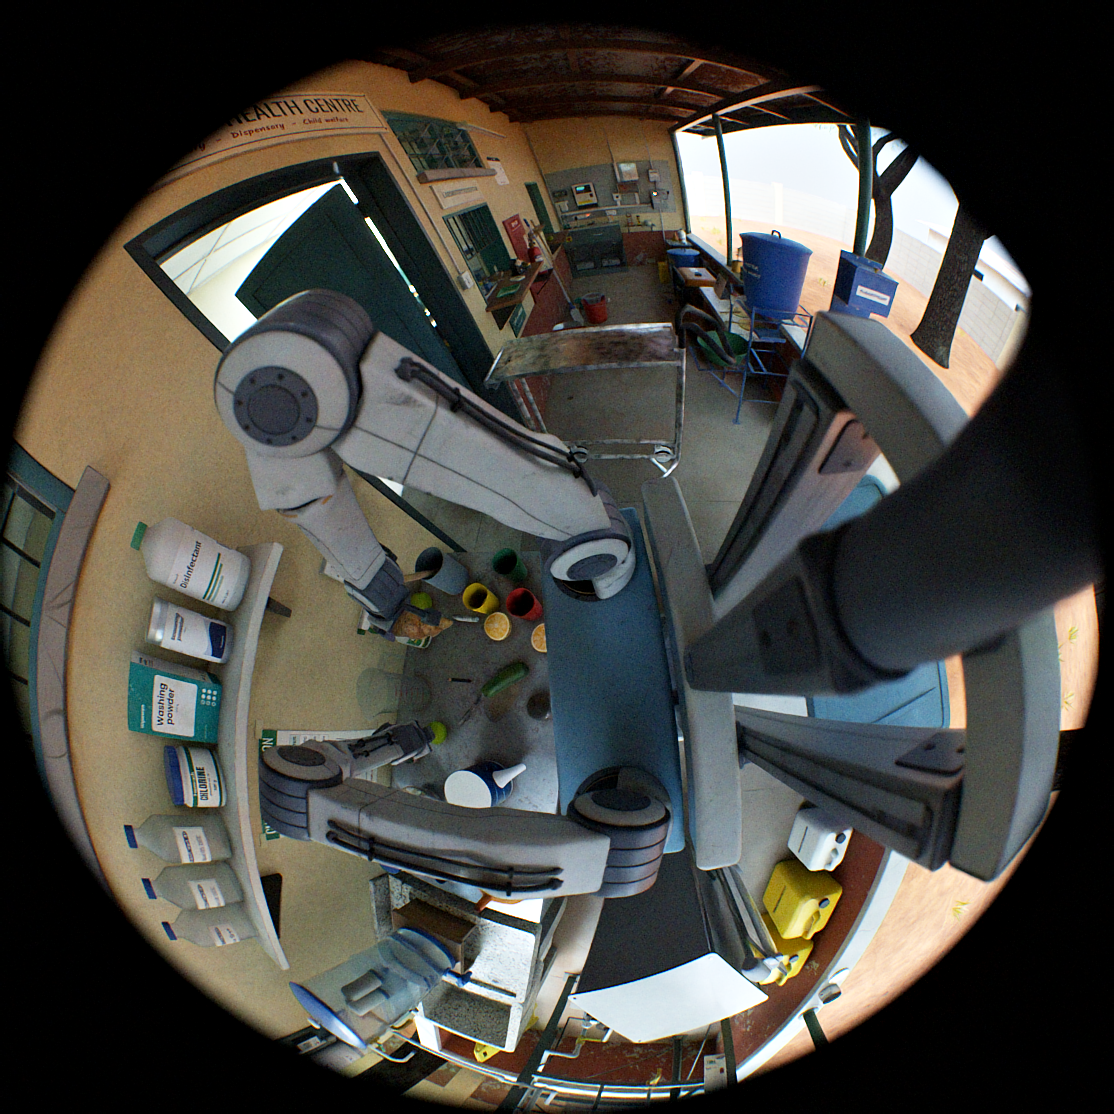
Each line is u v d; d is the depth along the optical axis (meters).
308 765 0.198
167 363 0.176
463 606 0.919
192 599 0.316
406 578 0.745
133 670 0.140
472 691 0.813
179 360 0.199
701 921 0.430
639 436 1.938
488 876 0.171
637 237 2.804
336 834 0.164
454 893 0.570
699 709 0.291
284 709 0.491
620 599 0.442
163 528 0.201
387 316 1.081
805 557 0.069
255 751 0.390
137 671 0.147
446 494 0.231
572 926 0.926
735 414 1.807
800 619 0.072
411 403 0.153
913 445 0.054
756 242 0.703
